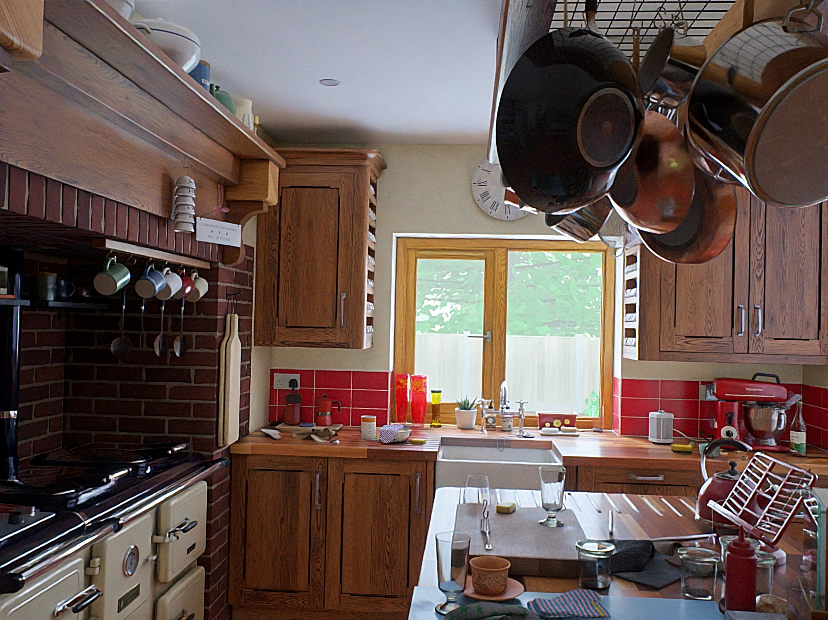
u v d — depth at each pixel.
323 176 3.726
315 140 4.033
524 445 3.731
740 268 3.578
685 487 3.297
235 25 2.471
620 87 1.274
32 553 1.898
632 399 3.938
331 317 3.719
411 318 4.239
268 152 3.104
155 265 3.236
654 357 3.598
